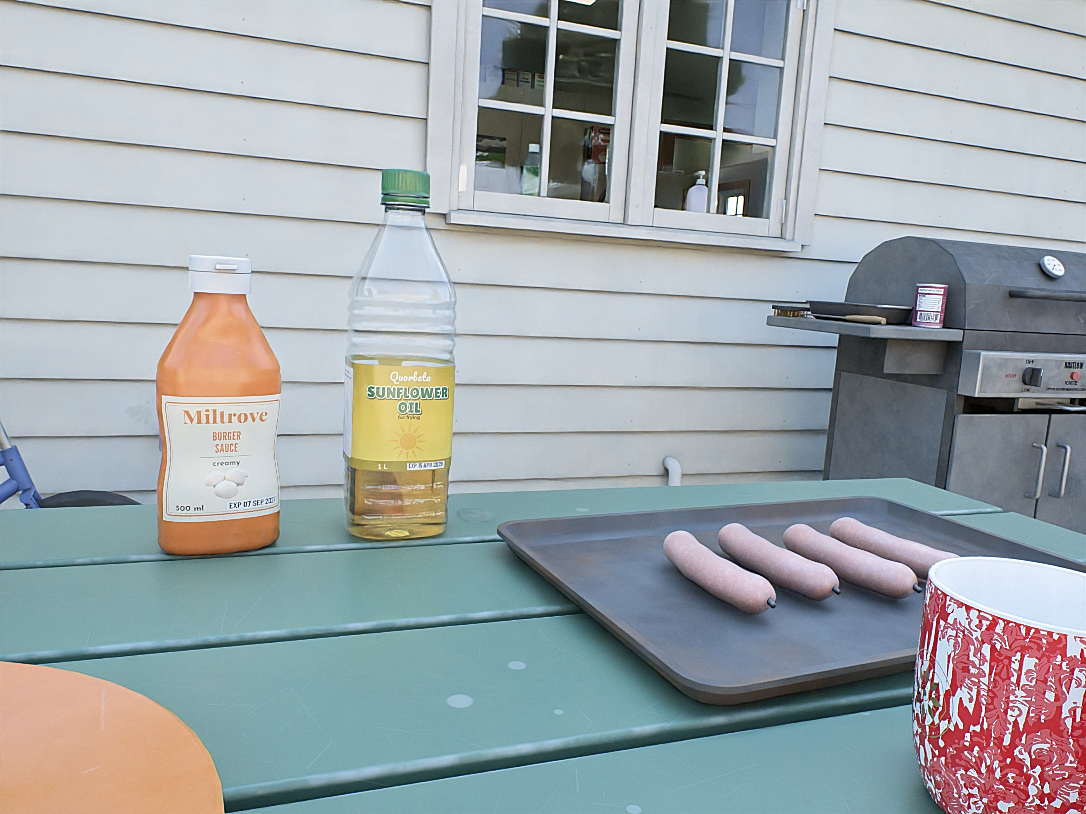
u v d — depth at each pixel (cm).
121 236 214.7
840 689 44.0
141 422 223.2
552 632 49.0
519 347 258.0
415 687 41.5
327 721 37.9
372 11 227.3
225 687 40.4
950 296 218.6
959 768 32.1
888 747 38.6
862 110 287.1
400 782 34.9
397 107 232.9
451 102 235.5
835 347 300.4
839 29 278.4
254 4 216.8
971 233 313.8
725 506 72.8
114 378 218.9
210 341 56.2
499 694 41.3
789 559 56.6
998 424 221.6
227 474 57.6
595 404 270.0
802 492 87.5
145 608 48.9
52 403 215.5
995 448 222.7
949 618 32.4
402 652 45.2
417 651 45.5
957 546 70.8
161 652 44.8
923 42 290.8
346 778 34.1
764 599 51.4
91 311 214.7
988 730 31.0
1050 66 312.6
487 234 248.9
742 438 292.5
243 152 220.9
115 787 27.1
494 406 257.9
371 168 234.2
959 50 296.7
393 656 44.7
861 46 283.4
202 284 55.9
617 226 257.6
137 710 30.7
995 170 312.1
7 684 32.3
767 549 58.5
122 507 68.1
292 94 222.9
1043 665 29.7
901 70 290.0
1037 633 29.7
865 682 45.0
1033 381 214.4
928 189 303.3
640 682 43.5
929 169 301.0
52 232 209.2
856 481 94.3
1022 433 225.3
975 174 308.8
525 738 37.5
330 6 223.4
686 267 273.5
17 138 203.9
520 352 258.2
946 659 32.5
